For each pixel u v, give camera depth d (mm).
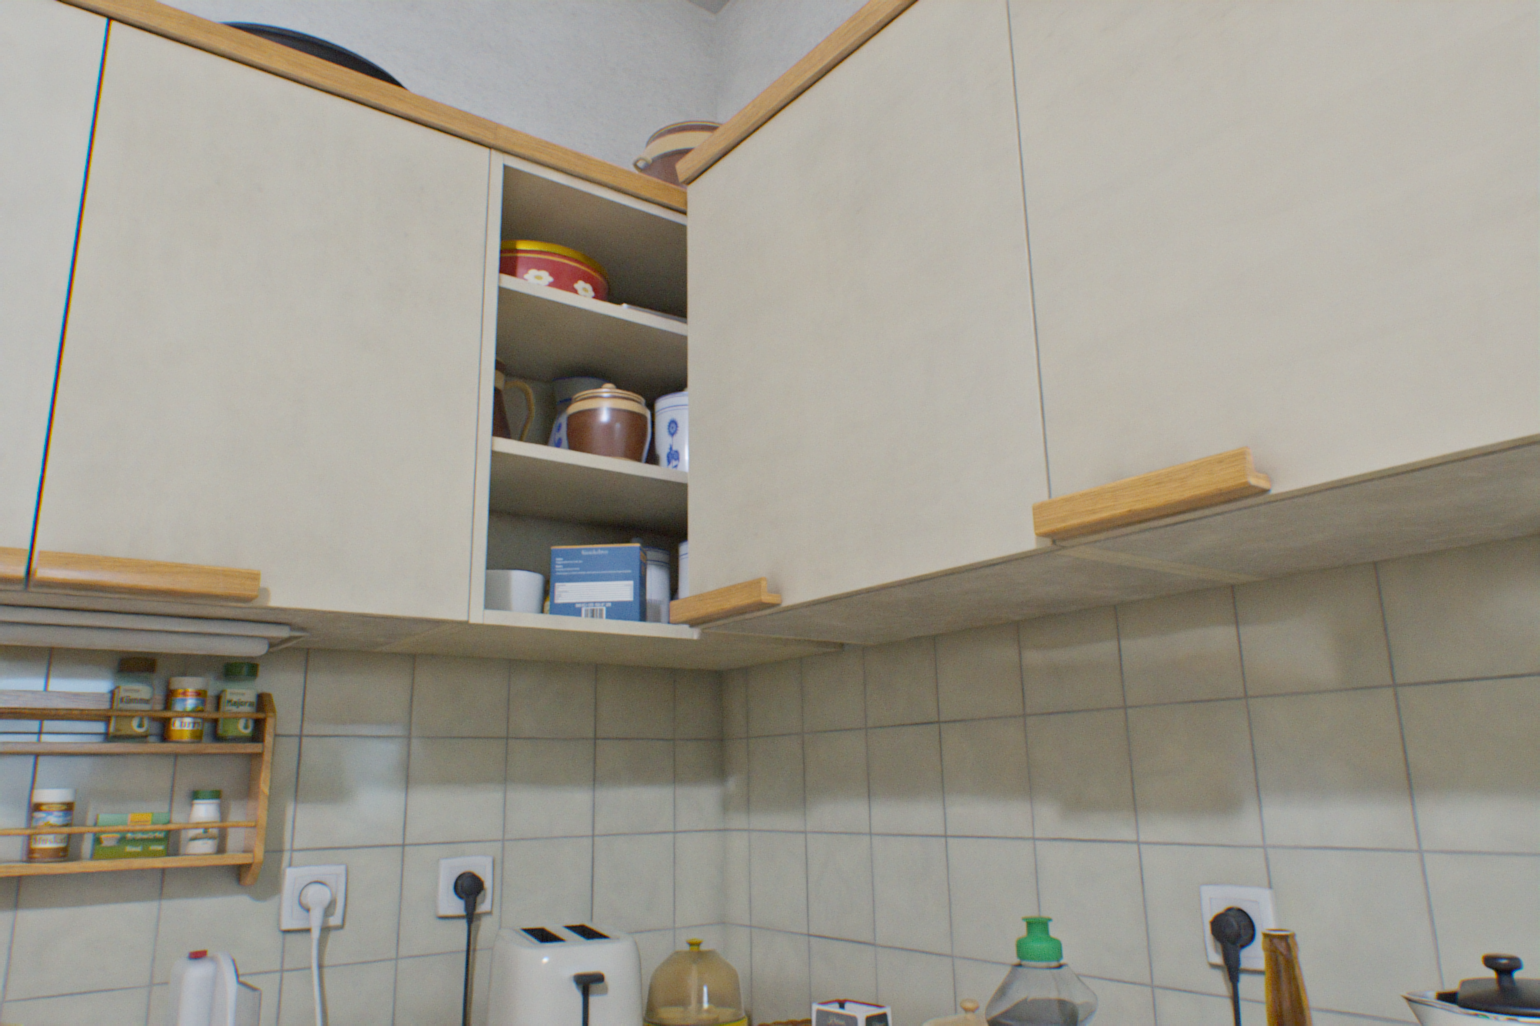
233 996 1121
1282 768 1115
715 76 2232
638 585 1535
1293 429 809
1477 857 966
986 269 1085
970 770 1447
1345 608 1085
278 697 1492
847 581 1192
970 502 1061
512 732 1681
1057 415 989
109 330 1161
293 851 1463
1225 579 1150
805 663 1753
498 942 1415
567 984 1283
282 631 1298
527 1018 1267
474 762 1636
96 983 1305
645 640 1526
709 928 1815
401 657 1603
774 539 1309
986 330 1074
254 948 1412
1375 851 1034
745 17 2171
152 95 1237
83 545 1106
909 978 1486
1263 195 854
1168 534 931
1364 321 778
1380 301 771
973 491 1060
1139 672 1262
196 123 1260
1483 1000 743
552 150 1530
